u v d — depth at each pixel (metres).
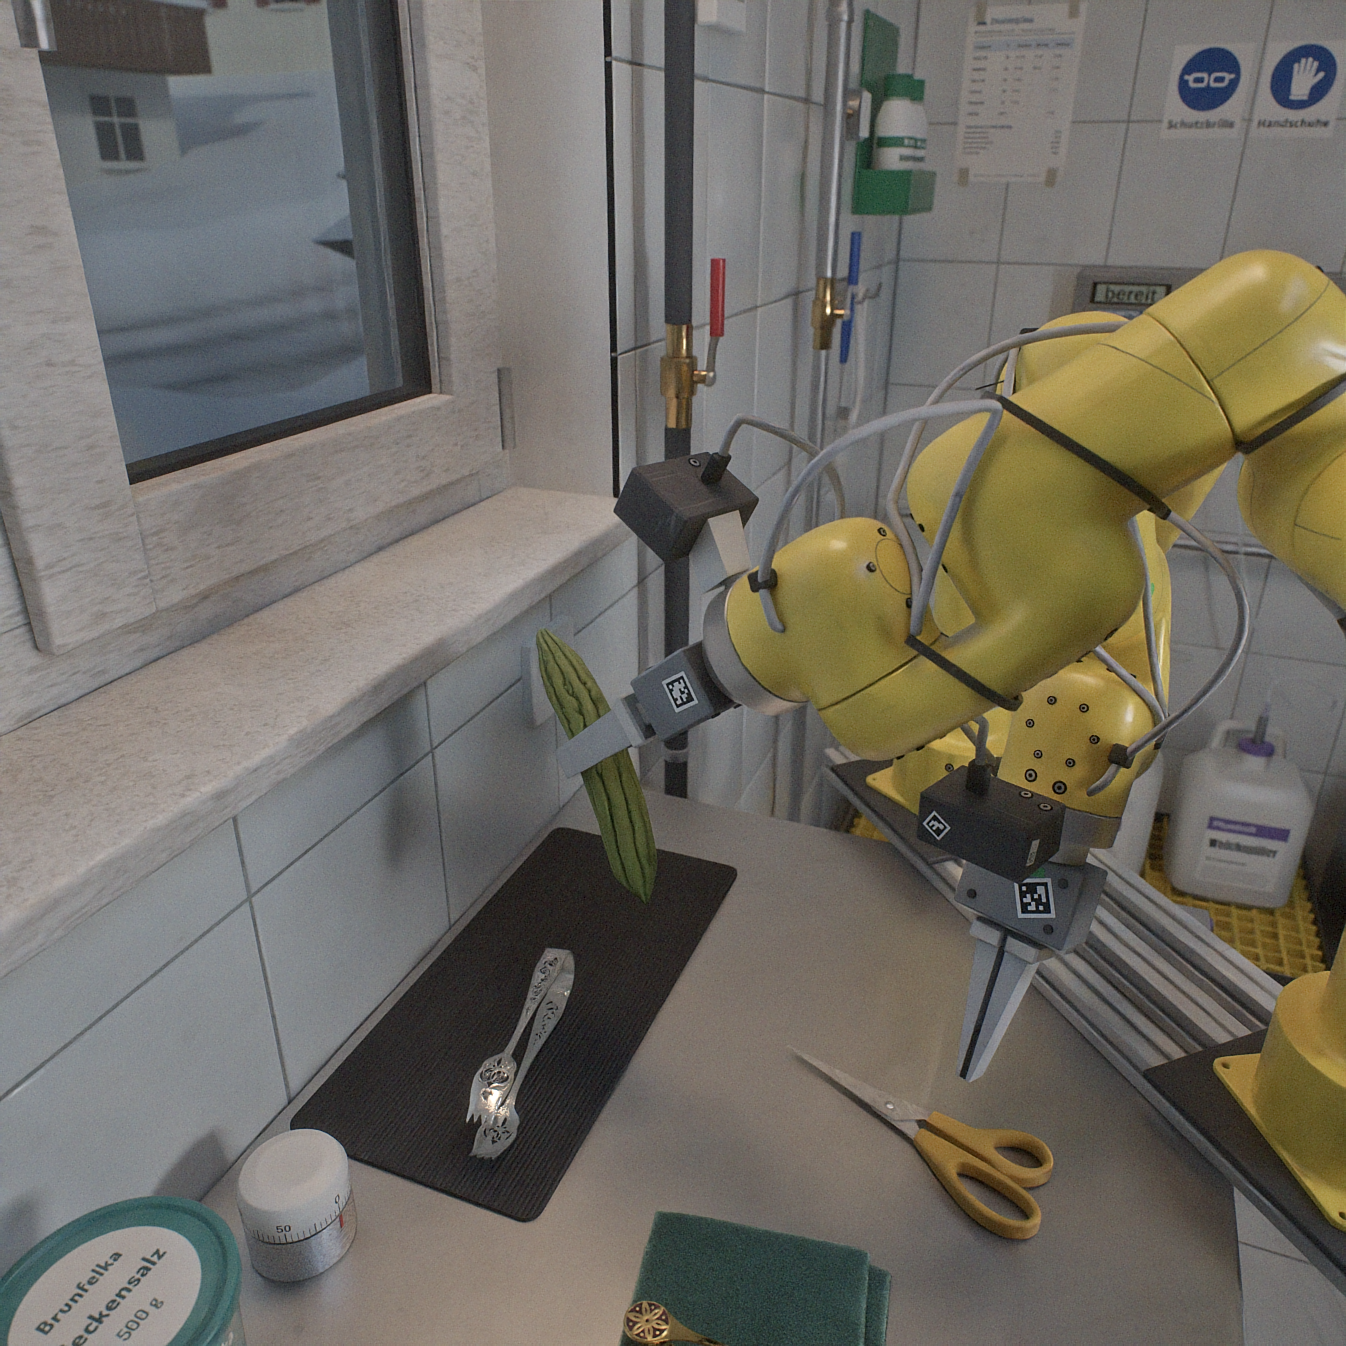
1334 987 0.633
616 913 0.920
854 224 1.841
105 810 0.560
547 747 1.034
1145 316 0.485
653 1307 0.571
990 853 0.581
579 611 1.053
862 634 0.513
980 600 0.513
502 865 0.985
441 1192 0.672
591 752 0.668
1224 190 1.975
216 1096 0.669
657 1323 0.563
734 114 1.233
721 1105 0.735
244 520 0.765
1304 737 2.296
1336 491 0.447
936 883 0.956
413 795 0.826
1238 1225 1.662
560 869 0.978
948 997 0.833
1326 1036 0.637
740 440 1.442
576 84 0.961
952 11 2.025
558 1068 0.760
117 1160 0.601
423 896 0.863
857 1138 0.710
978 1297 0.610
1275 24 1.856
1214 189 1.980
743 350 1.394
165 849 0.558
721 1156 0.697
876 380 2.222
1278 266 0.456
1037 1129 0.718
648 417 1.137
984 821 0.577
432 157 0.909
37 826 0.546
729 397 1.372
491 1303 0.606
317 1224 0.605
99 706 0.668
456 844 0.900
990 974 0.678
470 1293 0.611
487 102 0.998
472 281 0.985
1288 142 1.913
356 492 0.877
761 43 1.278
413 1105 0.730
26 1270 0.489
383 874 0.805
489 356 1.032
